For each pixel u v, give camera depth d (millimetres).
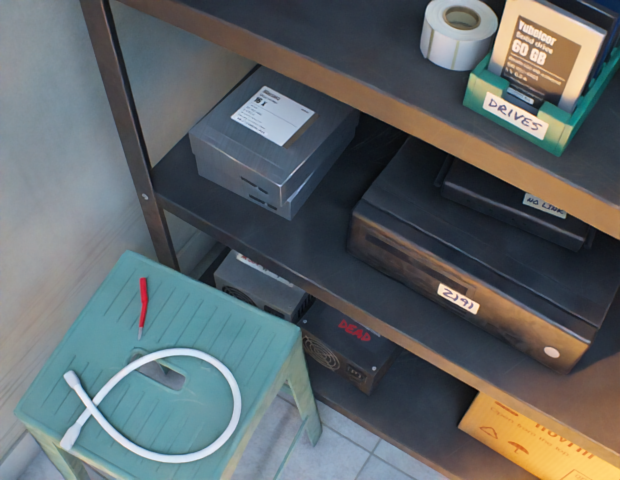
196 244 1345
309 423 1085
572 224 736
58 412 764
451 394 1130
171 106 1048
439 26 521
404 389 1134
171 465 735
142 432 755
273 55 564
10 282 906
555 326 705
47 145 843
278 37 556
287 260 853
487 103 500
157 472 731
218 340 817
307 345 1136
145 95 975
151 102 997
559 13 424
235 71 1165
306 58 545
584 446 751
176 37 969
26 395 772
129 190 1061
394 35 560
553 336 719
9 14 683
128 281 858
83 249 1026
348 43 554
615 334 804
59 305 1039
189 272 1379
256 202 895
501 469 1062
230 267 1154
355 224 789
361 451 1197
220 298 847
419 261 765
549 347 735
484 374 776
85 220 995
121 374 781
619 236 489
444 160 819
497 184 764
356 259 855
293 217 887
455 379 1144
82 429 753
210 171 898
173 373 1269
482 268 739
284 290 1132
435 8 533
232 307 841
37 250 927
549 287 728
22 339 992
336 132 868
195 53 1032
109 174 993
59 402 769
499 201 751
